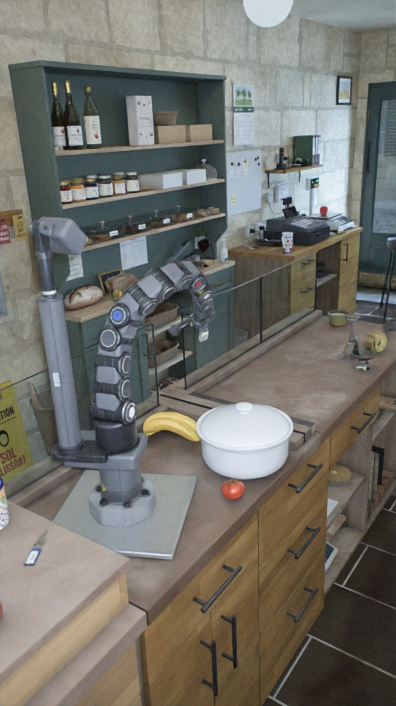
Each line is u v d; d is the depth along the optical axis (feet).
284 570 5.966
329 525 7.229
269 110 15.728
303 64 16.814
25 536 4.035
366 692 6.516
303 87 17.061
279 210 17.209
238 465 5.028
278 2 10.554
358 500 8.379
